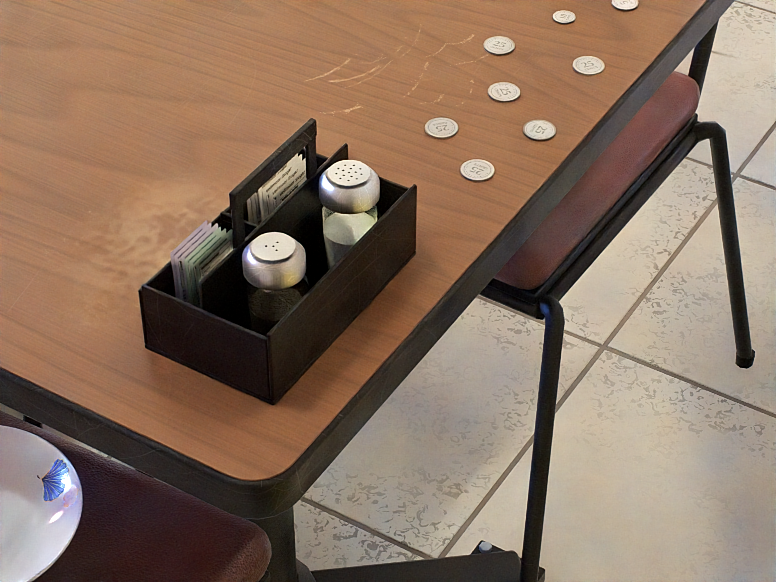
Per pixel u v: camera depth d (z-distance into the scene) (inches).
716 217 96.60
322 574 75.61
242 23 57.38
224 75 55.30
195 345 45.18
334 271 45.13
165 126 53.40
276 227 46.09
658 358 88.65
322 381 45.56
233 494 43.35
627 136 71.71
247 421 44.53
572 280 69.55
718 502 81.80
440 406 86.26
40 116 53.76
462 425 85.34
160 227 49.99
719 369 88.08
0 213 50.44
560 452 84.08
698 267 93.62
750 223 96.23
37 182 51.46
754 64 106.99
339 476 82.97
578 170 53.10
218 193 51.09
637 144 71.59
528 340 89.61
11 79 55.15
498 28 57.16
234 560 56.00
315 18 57.58
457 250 49.26
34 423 84.36
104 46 56.45
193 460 43.64
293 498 43.93
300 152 49.11
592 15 57.70
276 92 54.65
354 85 54.91
